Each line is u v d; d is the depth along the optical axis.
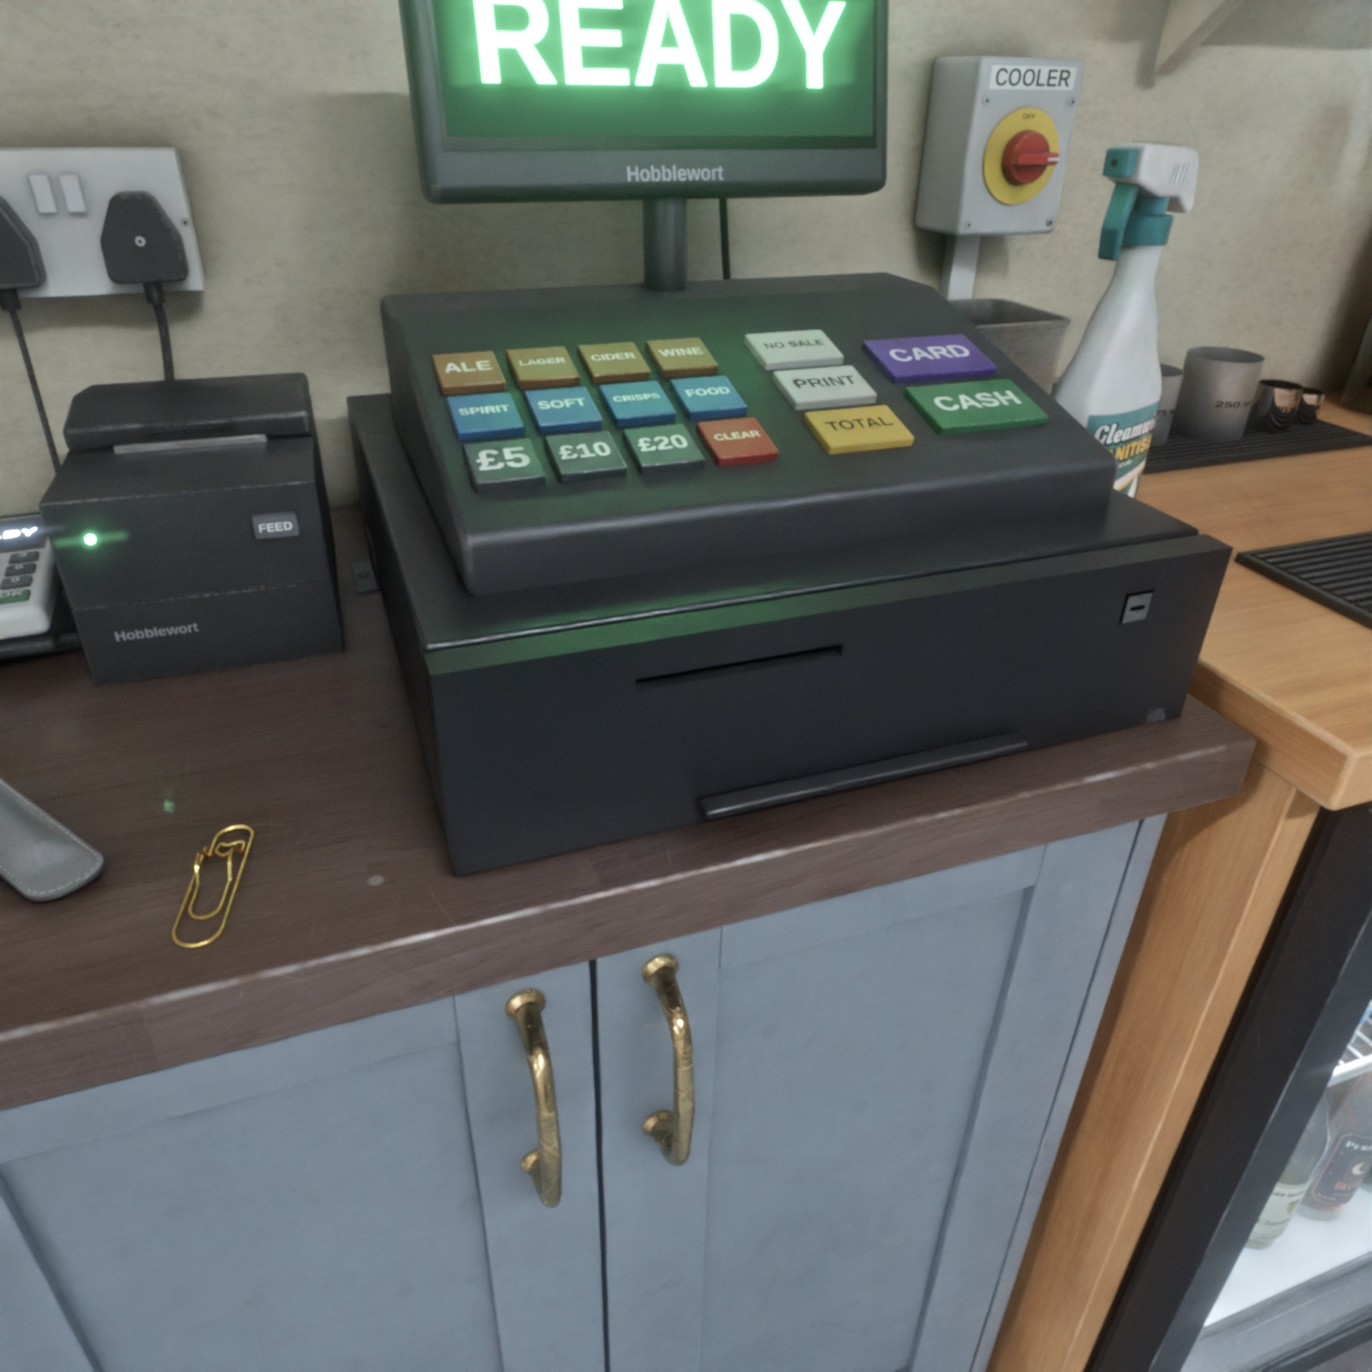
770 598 0.466
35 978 0.401
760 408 0.547
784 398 0.558
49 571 0.632
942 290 0.938
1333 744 0.545
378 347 0.799
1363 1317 1.017
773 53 0.614
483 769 0.430
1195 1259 0.775
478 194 0.584
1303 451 0.967
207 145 0.698
